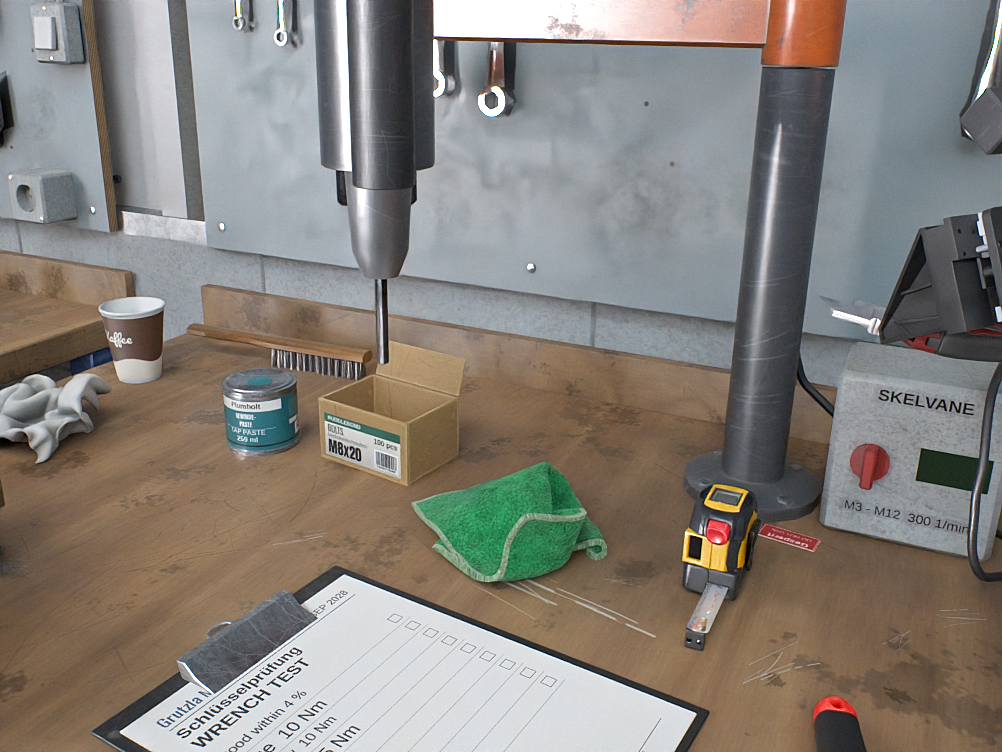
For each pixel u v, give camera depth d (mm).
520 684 623
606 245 1060
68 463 932
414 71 502
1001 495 764
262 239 1274
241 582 738
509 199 1096
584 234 1067
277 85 1192
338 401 960
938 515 786
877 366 800
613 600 725
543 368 1141
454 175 1118
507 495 792
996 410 743
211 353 1254
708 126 973
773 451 864
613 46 992
